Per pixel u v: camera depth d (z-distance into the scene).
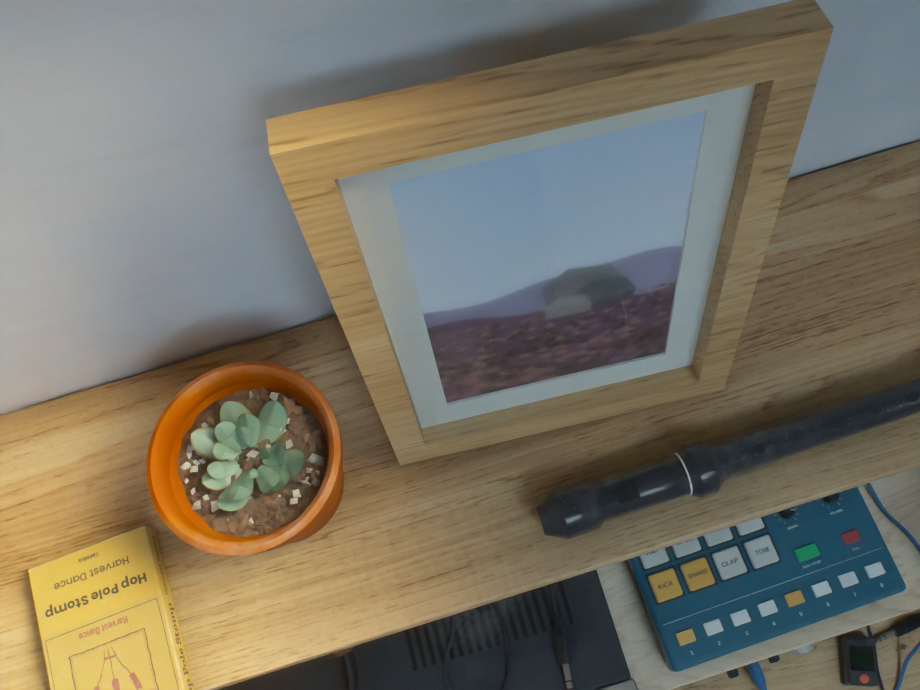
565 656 0.785
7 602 0.500
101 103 0.321
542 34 0.359
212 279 0.467
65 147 0.337
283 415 0.449
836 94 0.482
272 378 0.453
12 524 0.516
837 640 1.039
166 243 0.421
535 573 0.489
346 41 0.329
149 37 0.299
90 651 0.472
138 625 0.475
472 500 0.505
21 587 0.503
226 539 0.434
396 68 0.352
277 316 0.533
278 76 0.336
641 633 0.919
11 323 0.448
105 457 0.527
